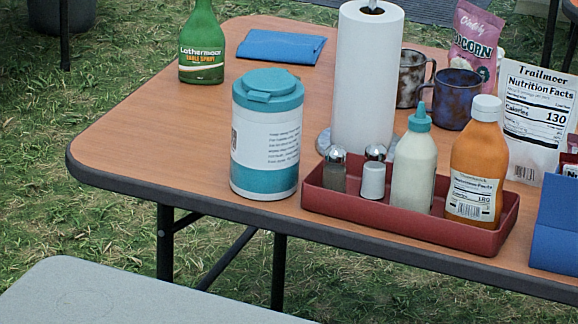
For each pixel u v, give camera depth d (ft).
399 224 6.066
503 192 6.252
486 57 7.298
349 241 6.111
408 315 9.844
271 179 6.256
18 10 15.008
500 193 6.012
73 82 13.305
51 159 11.779
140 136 6.876
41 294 5.735
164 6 15.378
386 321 9.756
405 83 7.279
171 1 15.539
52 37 14.341
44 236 10.580
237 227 10.876
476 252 5.959
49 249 10.406
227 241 10.666
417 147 5.988
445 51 8.167
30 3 14.320
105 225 10.789
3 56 13.801
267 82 6.148
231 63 7.813
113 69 13.653
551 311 9.999
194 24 7.356
